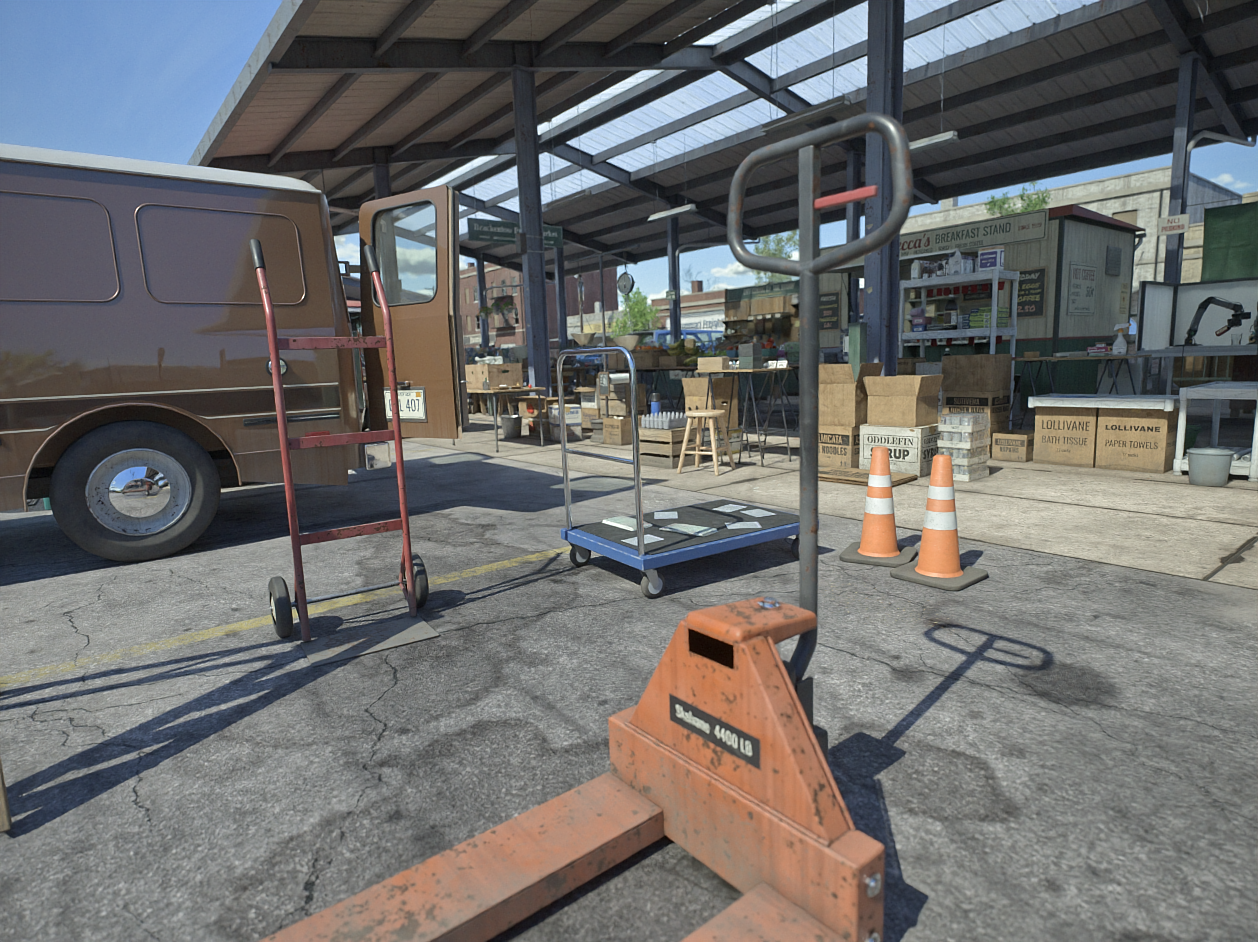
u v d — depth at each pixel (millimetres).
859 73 11471
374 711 1781
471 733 1657
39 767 1583
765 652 1054
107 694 1936
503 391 6819
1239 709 1631
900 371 5899
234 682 1980
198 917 1127
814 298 1149
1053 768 1433
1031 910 1076
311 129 11033
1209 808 1293
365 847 1276
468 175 17746
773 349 6958
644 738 1251
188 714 1804
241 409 3454
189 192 3299
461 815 1356
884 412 4845
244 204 3440
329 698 1861
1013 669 1875
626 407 8211
